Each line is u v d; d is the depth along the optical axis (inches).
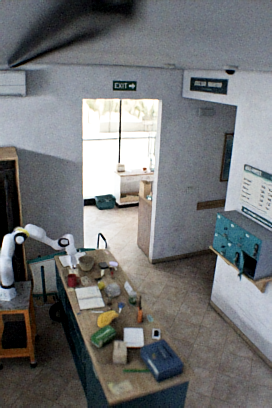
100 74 159.60
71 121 162.42
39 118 156.44
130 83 166.20
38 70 148.87
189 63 111.64
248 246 125.46
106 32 21.84
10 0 22.33
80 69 155.45
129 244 232.58
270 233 124.32
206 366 132.64
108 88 163.35
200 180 201.41
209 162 199.45
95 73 158.59
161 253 209.24
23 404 112.63
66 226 180.13
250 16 25.02
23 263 168.92
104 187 345.93
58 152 165.28
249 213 137.54
